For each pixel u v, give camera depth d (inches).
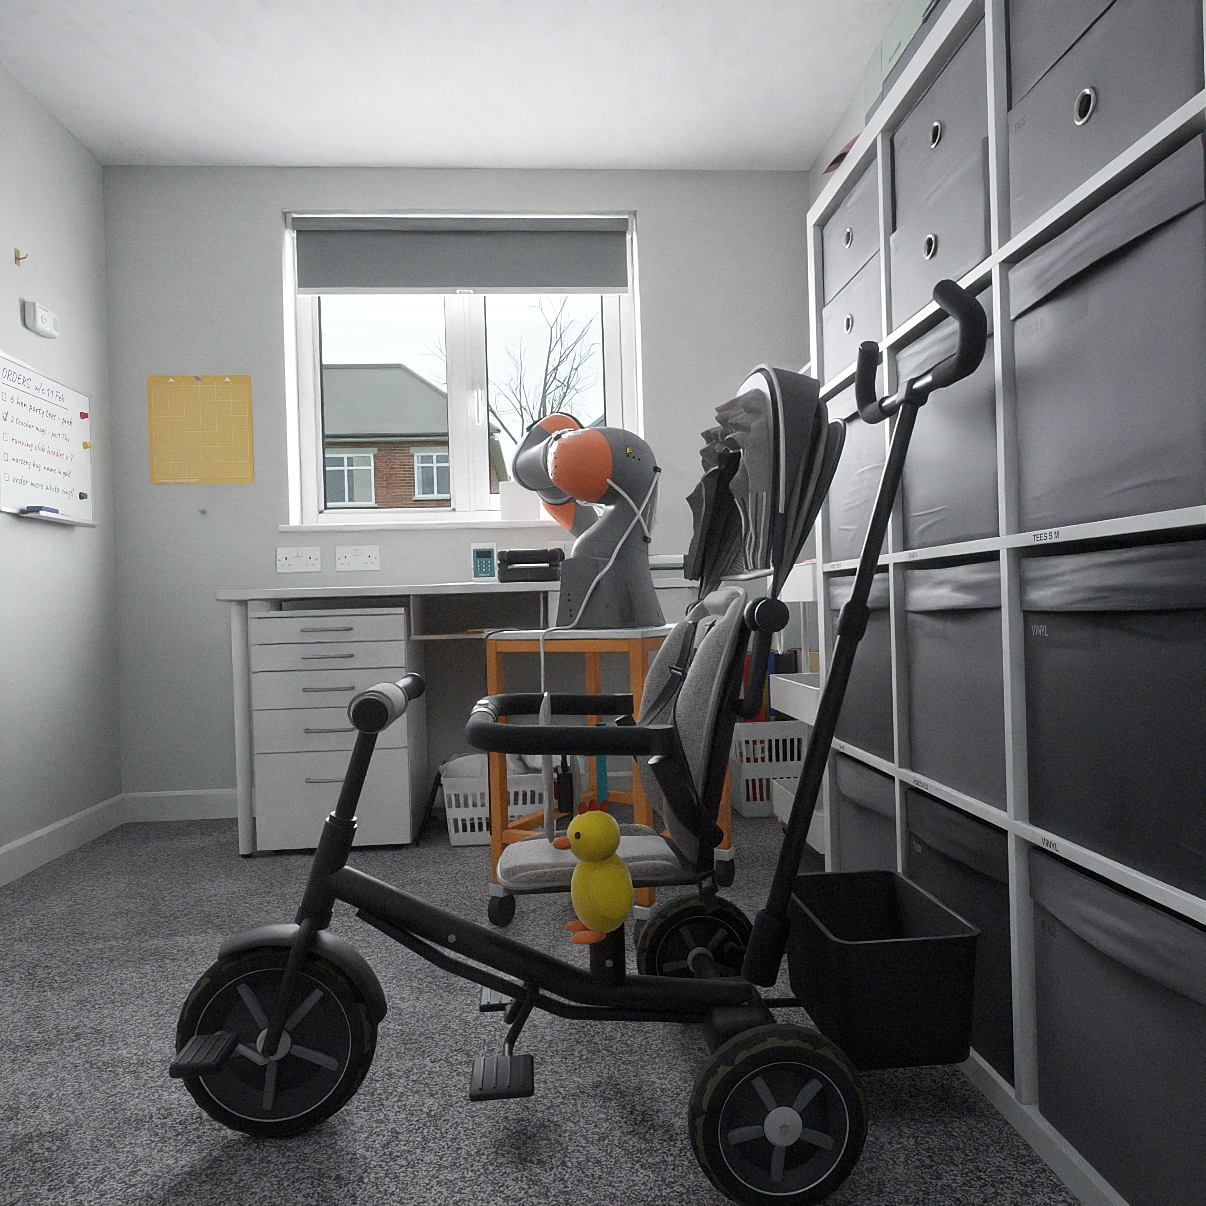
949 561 56.28
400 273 119.31
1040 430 39.73
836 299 65.82
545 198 118.39
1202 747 30.77
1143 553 33.26
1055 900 39.57
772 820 105.37
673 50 93.90
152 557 114.64
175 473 114.73
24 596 94.10
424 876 87.25
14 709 91.73
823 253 69.40
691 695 40.45
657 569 103.92
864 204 60.50
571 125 107.96
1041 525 39.94
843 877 52.76
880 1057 42.52
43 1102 48.23
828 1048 37.68
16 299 94.22
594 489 74.29
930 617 52.04
